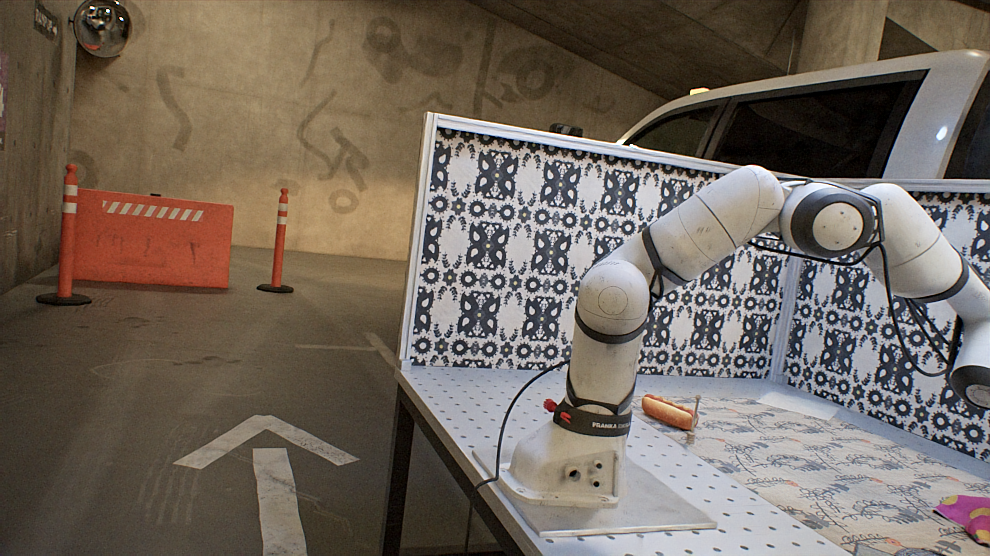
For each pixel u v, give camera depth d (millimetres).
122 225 6633
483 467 1187
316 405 3707
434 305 1844
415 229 1757
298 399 3770
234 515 2407
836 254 978
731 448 1477
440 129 1774
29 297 5443
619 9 10189
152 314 5400
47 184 6523
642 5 9798
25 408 3140
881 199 1012
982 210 1685
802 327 2188
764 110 4137
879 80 2648
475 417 1468
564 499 1061
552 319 1968
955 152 2355
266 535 2300
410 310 1793
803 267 2203
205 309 5850
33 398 3277
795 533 1088
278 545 2247
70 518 2250
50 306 5226
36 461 2626
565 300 1971
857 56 7030
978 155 2002
